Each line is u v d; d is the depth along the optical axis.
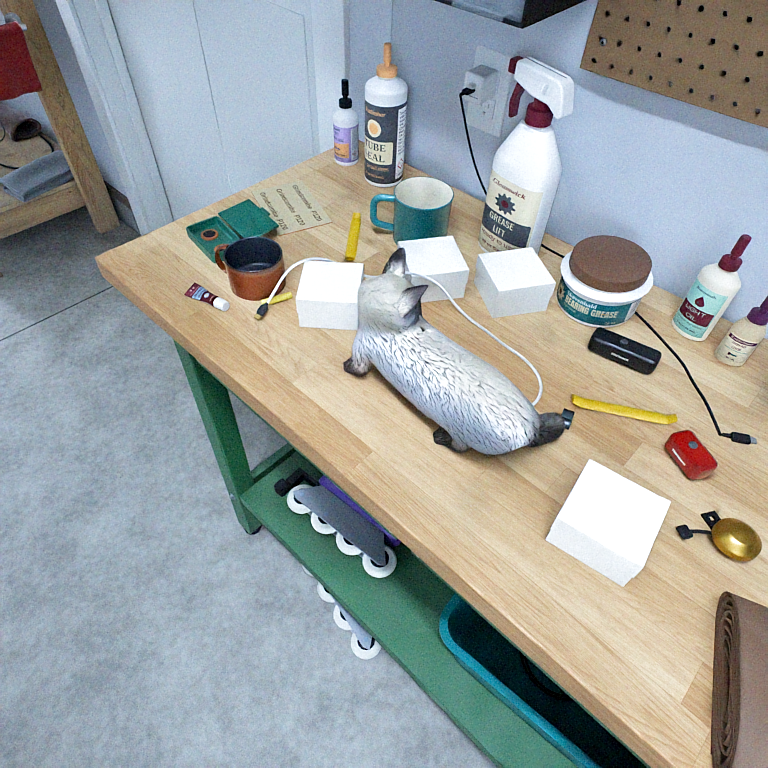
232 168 1.741
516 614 0.528
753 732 0.433
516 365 0.731
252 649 1.310
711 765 0.458
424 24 0.900
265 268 0.766
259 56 1.362
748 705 0.443
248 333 0.759
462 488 0.612
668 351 0.754
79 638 1.320
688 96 0.679
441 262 0.786
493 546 0.570
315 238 0.900
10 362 1.862
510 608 0.531
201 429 1.706
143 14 1.615
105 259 0.852
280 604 1.376
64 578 1.409
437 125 0.987
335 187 0.998
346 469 0.624
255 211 0.901
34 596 1.380
